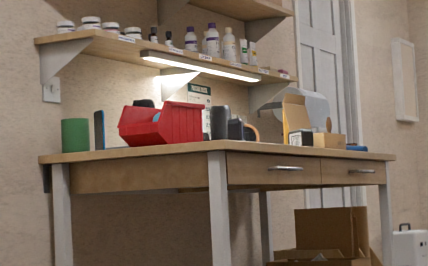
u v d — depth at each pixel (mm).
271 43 4869
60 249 3143
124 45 3312
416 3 6937
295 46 5123
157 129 3013
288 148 3262
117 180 3105
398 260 5846
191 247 4006
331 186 4321
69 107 3355
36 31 3231
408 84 6670
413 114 6714
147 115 3224
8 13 3113
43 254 3166
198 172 2971
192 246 4014
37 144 3186
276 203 4764
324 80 5653
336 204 5656
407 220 6565
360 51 6020
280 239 4769
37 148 3185
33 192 3148
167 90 3881
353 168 3876
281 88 4507
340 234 4484
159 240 3794
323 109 4796
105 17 3595
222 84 4368
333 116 5731
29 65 3184
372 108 6129
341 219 4485
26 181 3122
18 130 3108
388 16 6572
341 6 5915
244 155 3039
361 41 6052
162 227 3821
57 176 3163
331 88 5740
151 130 3025
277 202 4775
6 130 3058
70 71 3378
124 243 3580
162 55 3491
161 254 3798
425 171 6847
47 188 3206
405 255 5828
